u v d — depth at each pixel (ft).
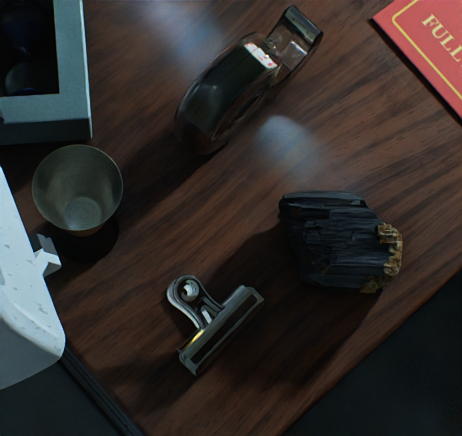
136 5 2.266
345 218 2.082
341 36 2.283
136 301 2.103
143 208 2.153
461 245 2.182
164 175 2.174
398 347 4.633
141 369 2.069
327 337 2.112
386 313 2.134
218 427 2.052
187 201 2.163
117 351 2.075
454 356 4.641
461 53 2.285
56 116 2.067
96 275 2.110
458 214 2.199
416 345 4.641
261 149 2.204
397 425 4.546
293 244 2.095
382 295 2.143
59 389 4.481
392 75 2.268
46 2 2.220
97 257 2.108
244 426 2.056
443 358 4.635
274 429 2.059
